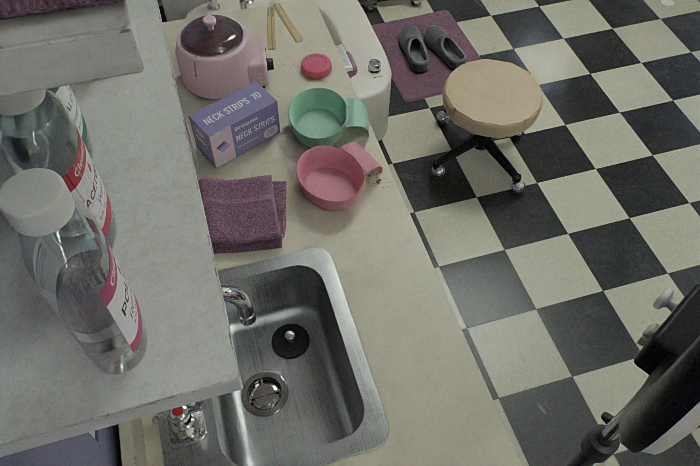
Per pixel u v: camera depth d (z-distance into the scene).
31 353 0.483
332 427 1.090
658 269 2.178
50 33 0.227
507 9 2.981
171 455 0.933
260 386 1.136
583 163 2.446
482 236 2.247
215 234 1.117
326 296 1.108
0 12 0.220
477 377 1.010
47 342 0.488
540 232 2.260
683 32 2.895
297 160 1.202
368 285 1.103
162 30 0.700
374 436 0.952
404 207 1.200
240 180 1.203
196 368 0.477
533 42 2.849
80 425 0.457
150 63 0.669
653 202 2.342
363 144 1.290
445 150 2.477
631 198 2.351
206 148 1.227
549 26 2.913
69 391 0.467
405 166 2.428
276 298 1.180
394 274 1.116
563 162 2.448
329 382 1.133
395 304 1.082
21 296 0.511
